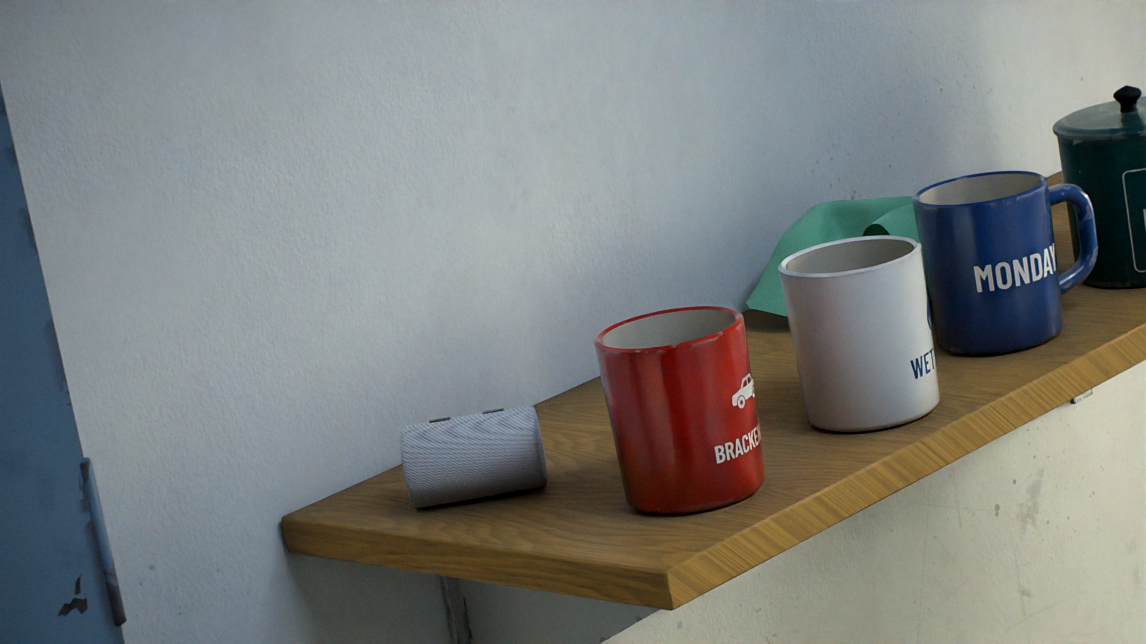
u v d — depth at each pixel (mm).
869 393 1761
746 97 2075
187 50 1745
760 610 2111
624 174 1997
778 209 2103
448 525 1736
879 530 2196
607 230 1988
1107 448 2384
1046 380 1822
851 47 2148
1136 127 1942
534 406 1940
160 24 1731
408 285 1871
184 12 1742
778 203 2103
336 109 1824
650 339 1729
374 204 1848
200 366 1763
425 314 1882
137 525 1737
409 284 1871
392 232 1860
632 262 2006
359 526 1762
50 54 1681
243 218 1779
